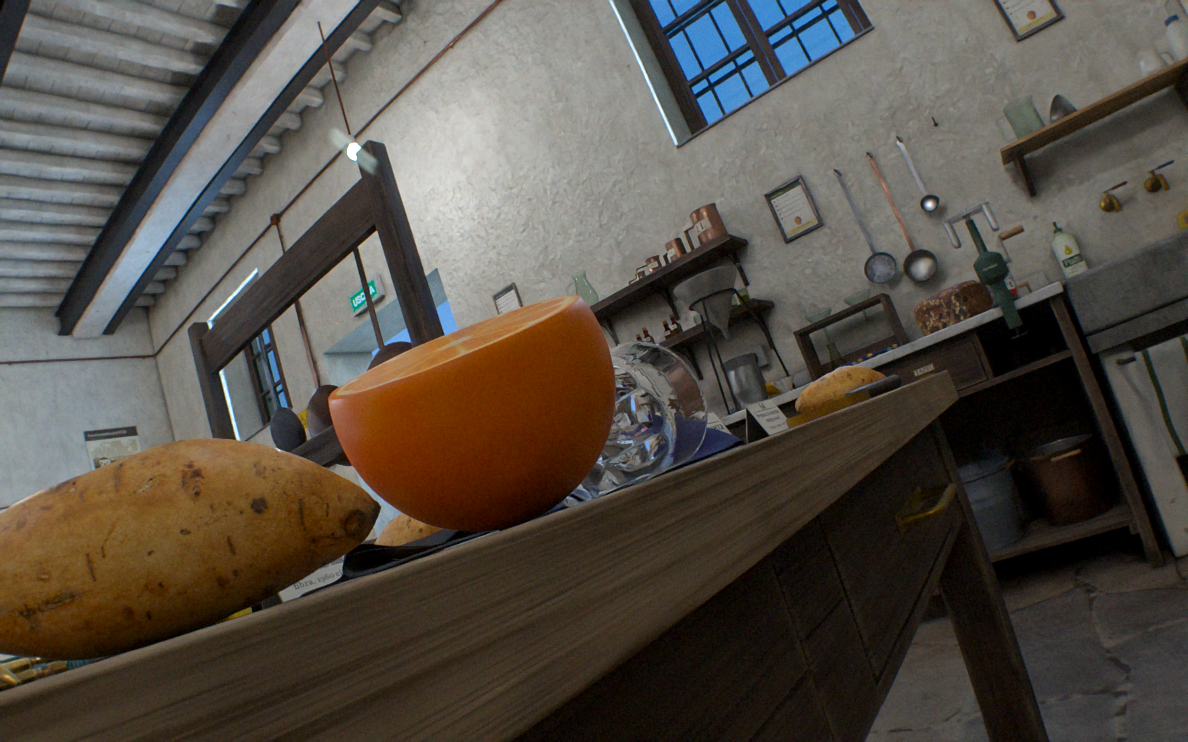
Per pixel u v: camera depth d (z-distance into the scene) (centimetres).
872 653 37.7
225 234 553.5
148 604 14.4
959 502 75.3
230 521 15.7
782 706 27.7
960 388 200.4
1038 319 230.7
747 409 84.7
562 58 344.1
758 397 255.3
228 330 167.7
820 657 32.4
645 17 346.3
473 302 392.8
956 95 241.4
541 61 351.9
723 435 47.5
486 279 385.7
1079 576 192.5
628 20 335.0
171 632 15.4
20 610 13.2
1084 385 180.3
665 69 342.9
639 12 348.0
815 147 275.5
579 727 18.6
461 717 12.0
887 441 43.5
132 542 14.3
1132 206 211.2
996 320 201.0
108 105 392.4
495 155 375.0
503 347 19.9
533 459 20.7
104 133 413.6
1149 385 164.1
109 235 499.8
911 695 163.7
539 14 350.1
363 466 21.5
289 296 150.1
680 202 313.7
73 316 563.4
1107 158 214.1
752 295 298.0
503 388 19.8
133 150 429.6
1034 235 231.2
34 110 358.4
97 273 516.0
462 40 382.8
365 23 416.6
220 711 9.0
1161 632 137.1
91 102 383.4
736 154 295.9
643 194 324.5
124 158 446.6
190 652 9.0
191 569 14.9
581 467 22.5
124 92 377.3
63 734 7.4
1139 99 201.9
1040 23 220.2
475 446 19.9
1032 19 221.5
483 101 377.1
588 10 332.4
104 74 363.4
